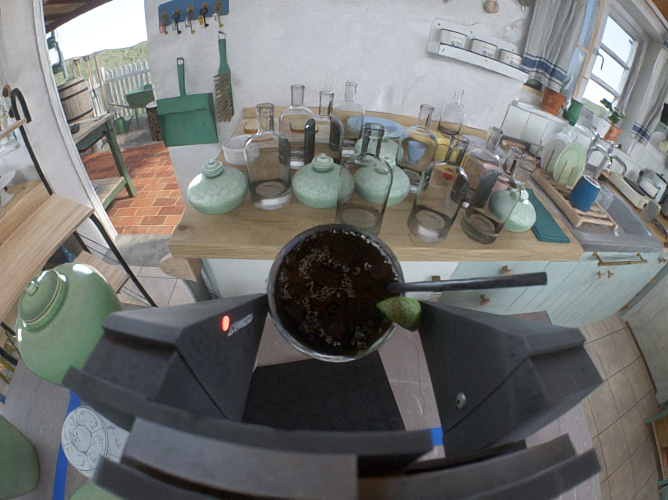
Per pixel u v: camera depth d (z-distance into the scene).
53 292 0.210
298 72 0.755
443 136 0.824
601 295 0.912
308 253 0.132
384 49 0.708
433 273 0.556
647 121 0.708
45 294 0.201
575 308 0.954
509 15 0.571
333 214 0.495
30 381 0.264
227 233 0.437
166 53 0.629
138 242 1.530
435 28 0.642
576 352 0.052
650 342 1.049
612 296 0.960
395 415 0.370
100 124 1.271
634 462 0.569
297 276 0.130
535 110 0.803
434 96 0.830
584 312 1.030
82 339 0.219
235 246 0.419
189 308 0.077
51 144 0.822
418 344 0.467
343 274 0.132
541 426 0.057
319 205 0.464
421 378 0.420
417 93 0.823
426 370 0.431
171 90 0.730
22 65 0.443
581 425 0.323
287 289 0.128
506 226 0.490
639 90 0.699
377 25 0.647
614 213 0.892
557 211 0.620
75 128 1.134
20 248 0.491
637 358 1.091
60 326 0.203
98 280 0.280
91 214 0.658
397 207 0.530
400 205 0.536
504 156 0.781
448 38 0.608
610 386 0.986
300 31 0.653
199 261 0.528
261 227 0.454
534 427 0.056
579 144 0.636
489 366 0.069
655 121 0.662
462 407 0.079
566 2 0.440
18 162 0.713
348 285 0.132
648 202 0.726
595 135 0.757
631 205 0.845
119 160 1.606
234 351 0.089
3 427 0.121
